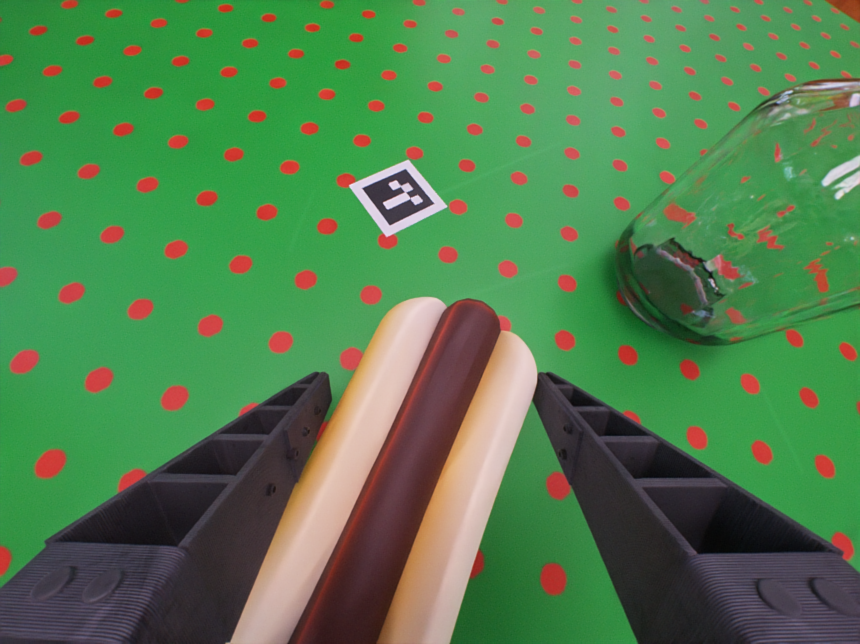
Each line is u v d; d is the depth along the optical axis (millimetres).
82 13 214
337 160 187
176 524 68
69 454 121
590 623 118
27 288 142
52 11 212
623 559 63
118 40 207
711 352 165
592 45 259
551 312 164
